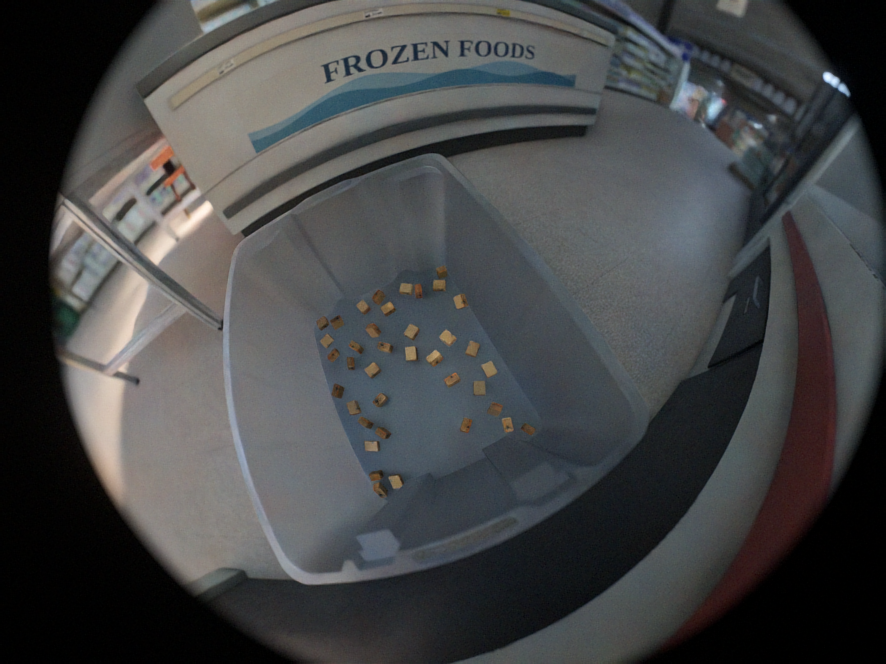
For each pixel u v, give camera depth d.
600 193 0.940
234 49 0.197
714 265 0.750
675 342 0.564
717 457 0.146
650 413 0.456
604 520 0.208
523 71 0.762
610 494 0.274
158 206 1.004
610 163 1.128
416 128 0.804
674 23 2.658
